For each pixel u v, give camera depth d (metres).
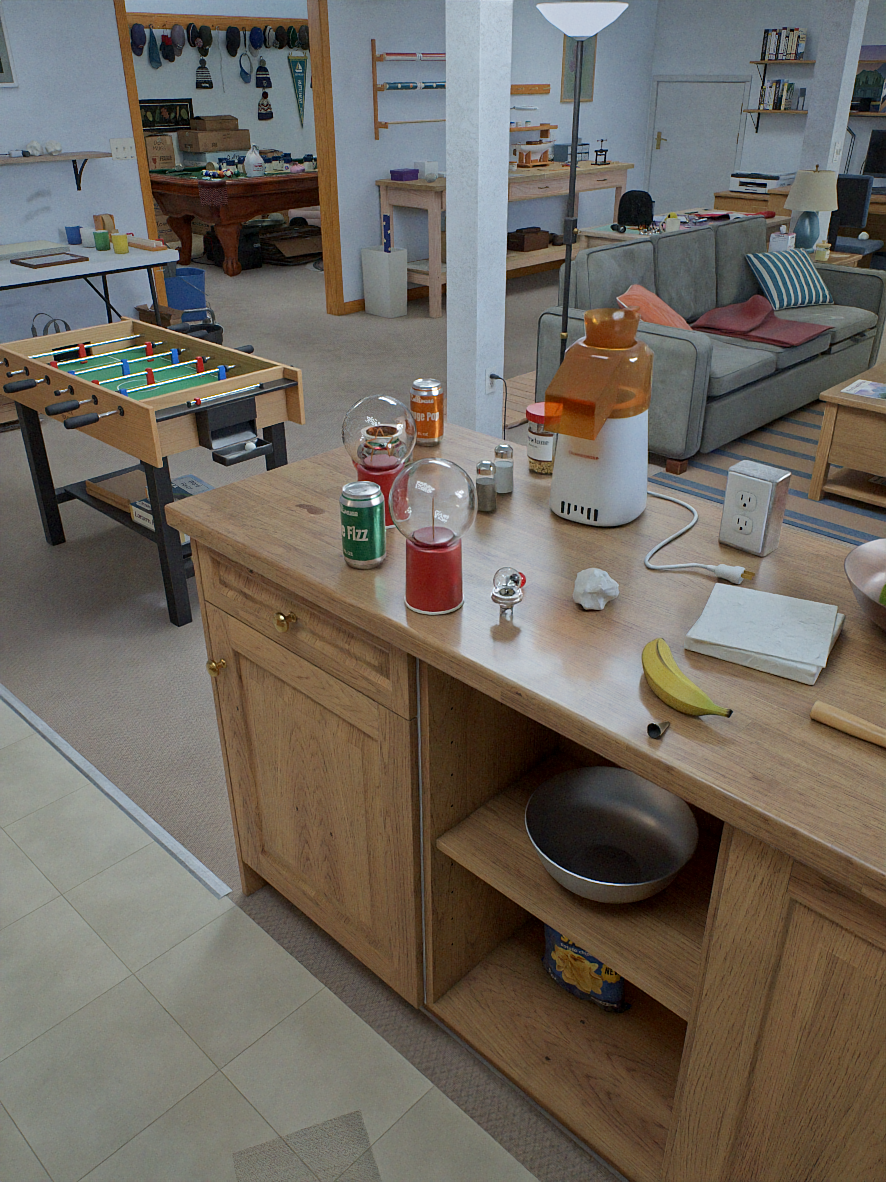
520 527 1.567
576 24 3.407
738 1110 1.205
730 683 1.168
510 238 7.753
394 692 1.412
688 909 1.405
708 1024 1.185
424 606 1.312
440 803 1.511
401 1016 1.840
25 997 1.879
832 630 1.229
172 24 9.736
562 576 1.416
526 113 7.782
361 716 1.501
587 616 1.312
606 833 1.519
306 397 5.311
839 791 0.993
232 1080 1.724
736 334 4.690
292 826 1.819
